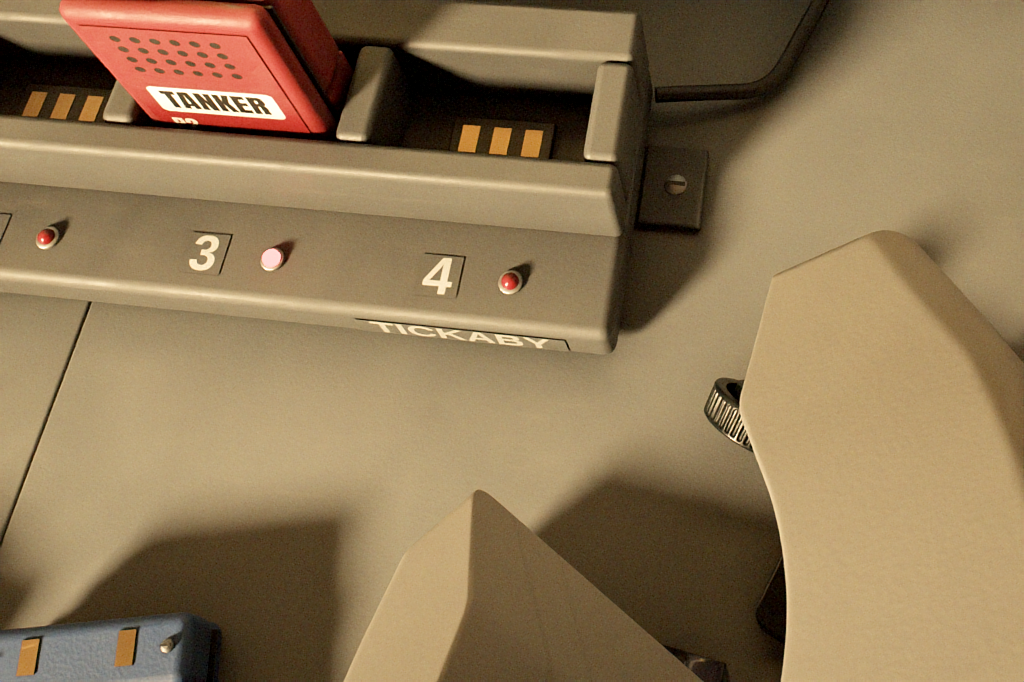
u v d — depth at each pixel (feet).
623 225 1.343
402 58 1.411
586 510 1.284
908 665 0.297
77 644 1.174
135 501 1.331
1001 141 1.463
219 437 1.360
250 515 1.312
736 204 1.451
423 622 0.453
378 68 1.370
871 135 1.482
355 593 1.261
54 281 1.396
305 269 1.371
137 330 1.435
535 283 1.337
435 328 1.339
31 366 1.423
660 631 1.217
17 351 1.435
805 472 0.373
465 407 1.352
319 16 1.302
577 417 1.336
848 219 1.428
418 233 1.381
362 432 1.348
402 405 1.360
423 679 0.419
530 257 1.354
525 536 0.530
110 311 1.451
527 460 1.316
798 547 0.348
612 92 1.327
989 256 1.389
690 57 1.563
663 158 1.476
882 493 0.345
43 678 1.160
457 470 1.317
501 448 1.325
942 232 1.409
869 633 0.311
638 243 1.436
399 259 1.367
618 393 1.345
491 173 1.289
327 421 1.358
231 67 1.239
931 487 0.336
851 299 0.445
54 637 1.179
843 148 1.476
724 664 1.108
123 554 1.303
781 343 0.447
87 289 1.395
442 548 0.493
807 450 0.382
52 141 1.359
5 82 1.542
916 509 0.333
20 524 1.329
